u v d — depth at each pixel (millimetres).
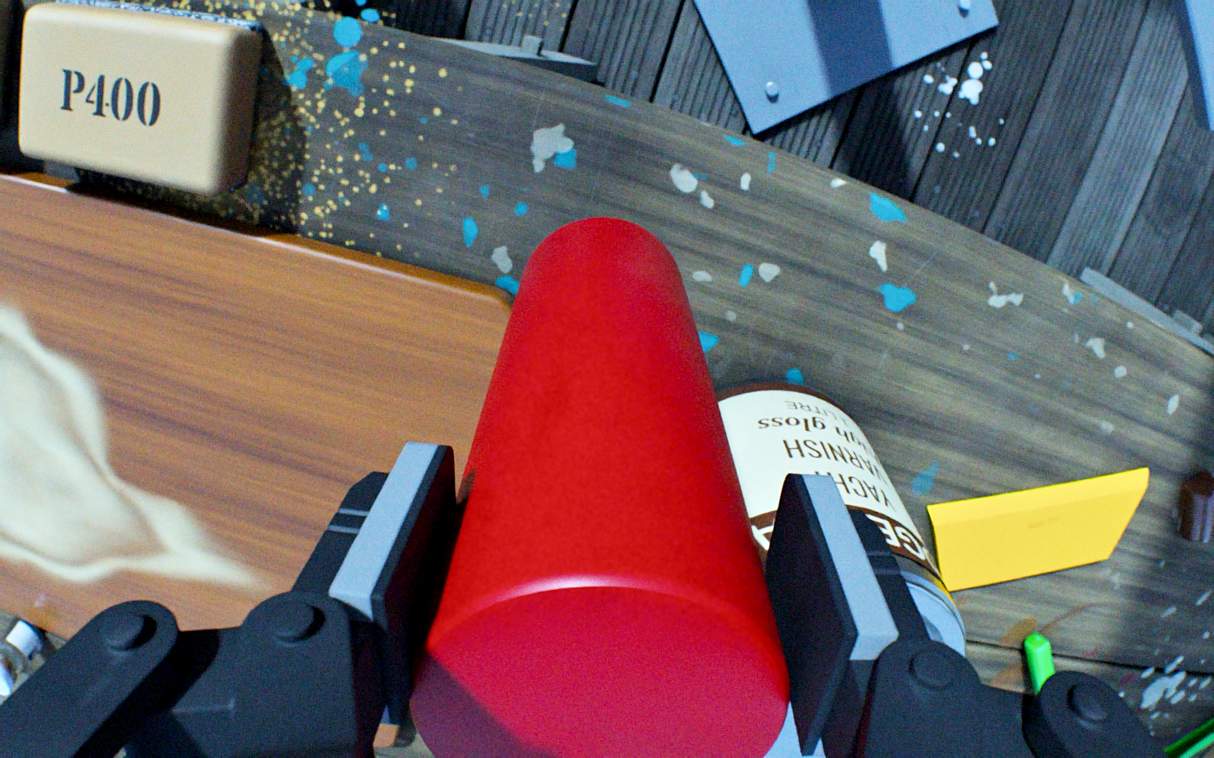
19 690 54
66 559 345
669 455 107
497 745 94
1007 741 64
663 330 152
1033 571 342
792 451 248
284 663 64
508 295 282
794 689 91
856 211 268
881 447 315
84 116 222
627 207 270
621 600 81
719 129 277
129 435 305
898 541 210
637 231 216
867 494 230
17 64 240
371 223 274
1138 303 956
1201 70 214
